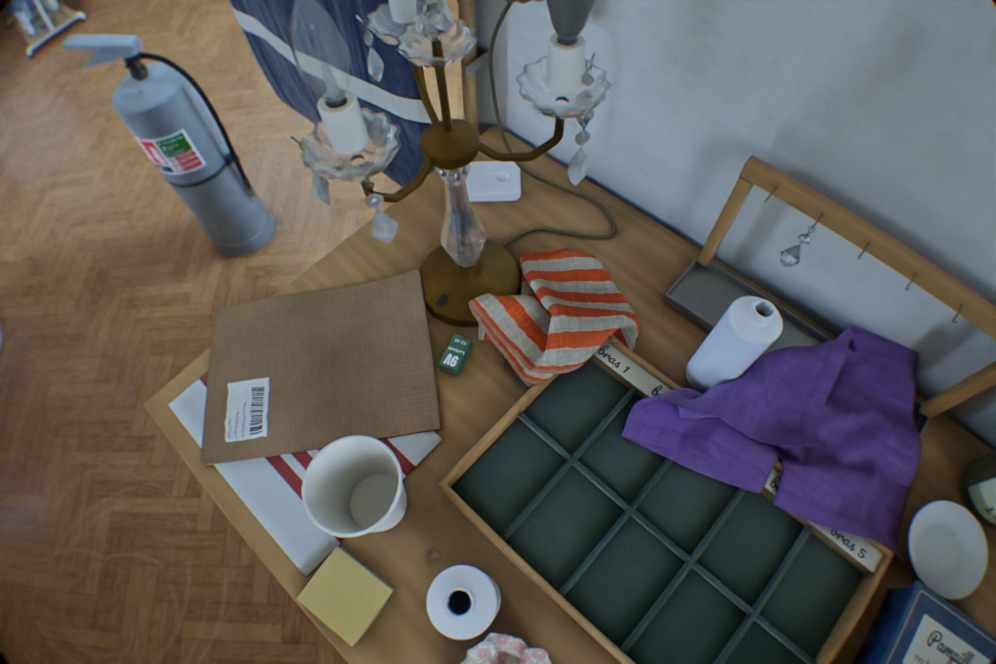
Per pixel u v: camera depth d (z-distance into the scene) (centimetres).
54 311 155.8
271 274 159.7
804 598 47.0
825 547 49.2
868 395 56.7
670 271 66.8
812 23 40.3
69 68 226.1
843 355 54.1
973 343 48.9
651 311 64.1
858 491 50.0
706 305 63.9
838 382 57.8
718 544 49.9
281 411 58.4
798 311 65.0
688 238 70.3
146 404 59.7
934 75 35.9
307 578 50.3
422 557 51.2
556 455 54.7
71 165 189.6
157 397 60.1
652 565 49.2
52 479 129.1
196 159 128.8
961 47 32.7
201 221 149.8
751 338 46.2
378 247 69.9
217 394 59.5
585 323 57.4
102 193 180.6
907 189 44.2
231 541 121.8
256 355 61.8
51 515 124.3
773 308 45.5
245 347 62.4
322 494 47.2
